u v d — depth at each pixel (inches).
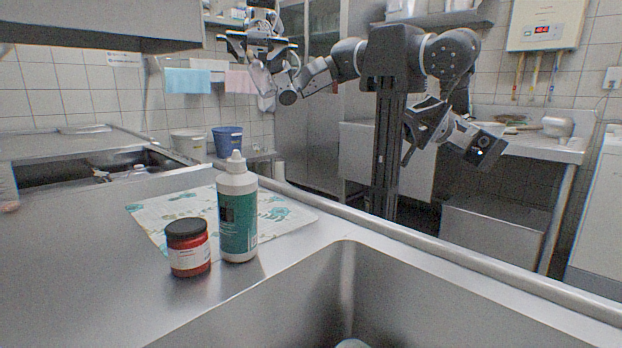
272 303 19.84
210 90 98.48
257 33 25.62
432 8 92.28
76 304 16.60
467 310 18.53
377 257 22.68
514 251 69.10
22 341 14.21
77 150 53.10
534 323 16.08
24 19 27.80
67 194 32.73
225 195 18.77
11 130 67.17
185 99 93.28
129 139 63.77
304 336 23.13
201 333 16.24
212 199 31.53
